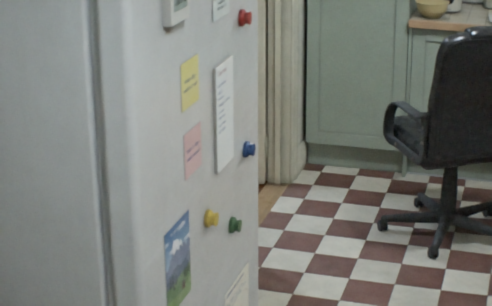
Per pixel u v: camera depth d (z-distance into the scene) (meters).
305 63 5.099
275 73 4.783
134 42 1.213
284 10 4.686
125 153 1.255
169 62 1.340
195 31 1.433
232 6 1.599
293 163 4.993
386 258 4.128
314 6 4.905
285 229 4.441
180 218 1.444
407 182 4.989
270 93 4.842
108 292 1.362
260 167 4.945
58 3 1.213
